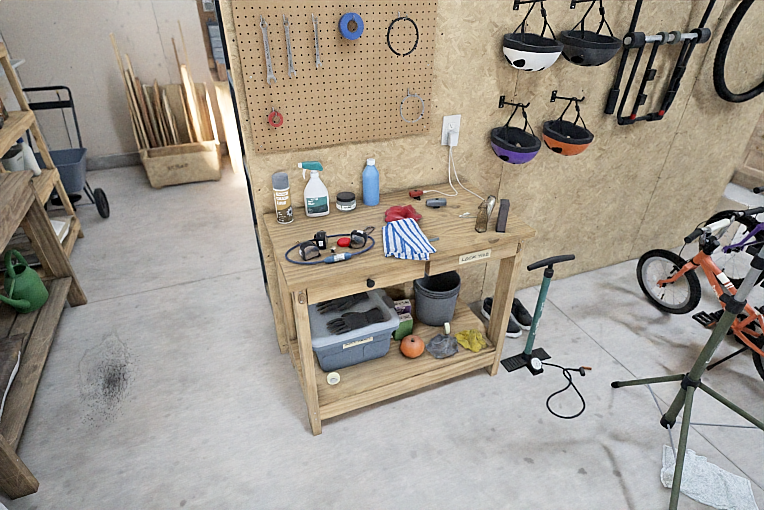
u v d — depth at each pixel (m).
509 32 1.857
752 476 1.780
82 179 3.347
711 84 2.482
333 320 1.893
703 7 2.177
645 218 2.904
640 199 2.779
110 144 4.402
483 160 2.154
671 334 2.475
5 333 2.145
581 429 1.959
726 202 3.176
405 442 1.901
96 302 2.689
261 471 1.788
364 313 1.941
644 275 2.692
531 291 2.802
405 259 1.564
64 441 1.897
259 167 1.753
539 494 1.714
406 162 1.996
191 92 4.114
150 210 3.719
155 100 4.151
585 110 2.234
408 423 1.981
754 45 2.450
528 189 2.369
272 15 1.479
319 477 1.768
